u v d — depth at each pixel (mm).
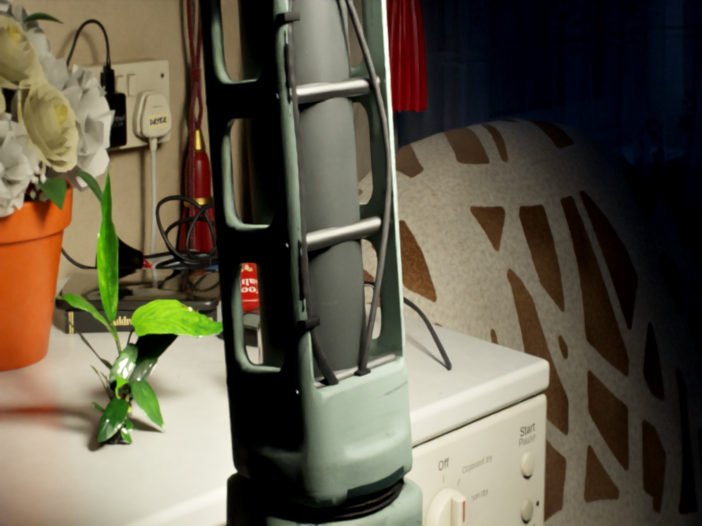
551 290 1808
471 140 1870
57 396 1241
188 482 1060
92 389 1259
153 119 1730
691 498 1954
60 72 1353
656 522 1893
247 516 782
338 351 768
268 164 760
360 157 1936
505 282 1751
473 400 1260
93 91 1351
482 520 1294
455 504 1228
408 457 792
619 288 1909
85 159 1355
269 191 761
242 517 788
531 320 1768
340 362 769
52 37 1683
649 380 1923
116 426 1116
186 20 1830
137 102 1734
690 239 2847
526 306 1767
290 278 739
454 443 1250
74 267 1745
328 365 752
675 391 1962
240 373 781
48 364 1326
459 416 1247
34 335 1315
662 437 1926
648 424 1908
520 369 1316
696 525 1955
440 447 1236
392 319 798
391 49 1851
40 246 1291
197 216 1589
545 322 1786
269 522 765
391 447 771
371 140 794
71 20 1700
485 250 1751
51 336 1410
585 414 1812
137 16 1772
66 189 1260
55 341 1394
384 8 777
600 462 1821
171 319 1160
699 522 1964
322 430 745
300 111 751
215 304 1423
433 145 1858
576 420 1798
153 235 1765
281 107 729
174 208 1852
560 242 1848
